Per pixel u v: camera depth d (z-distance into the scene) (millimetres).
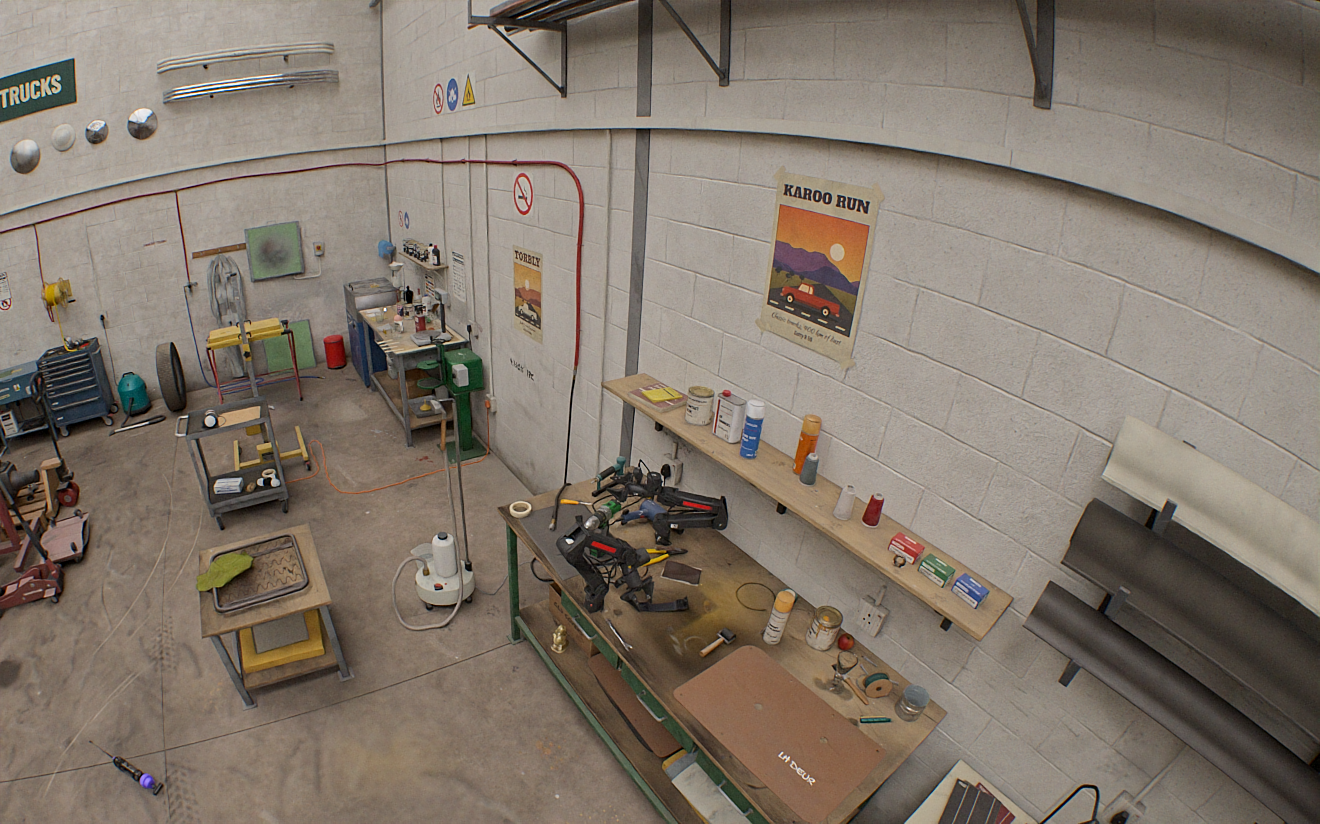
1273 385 589
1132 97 741
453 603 3280
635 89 2332
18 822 1622
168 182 5126
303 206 6030
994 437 1344
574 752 2468
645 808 2187
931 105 1247
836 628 1837
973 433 1405
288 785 2202
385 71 5577
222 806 2038
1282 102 389
